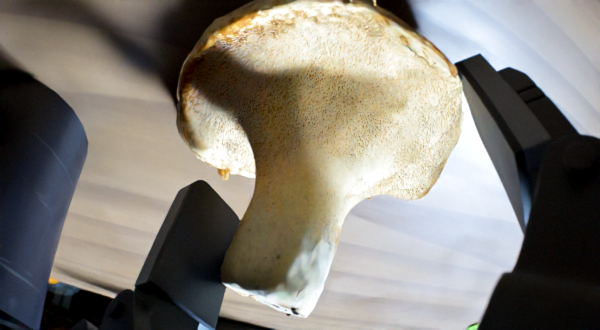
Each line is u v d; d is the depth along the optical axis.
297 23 0.072
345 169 0.088
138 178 0.156
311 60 0.081
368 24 0.063
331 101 0.084
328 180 0.088
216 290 0.092
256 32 0.078
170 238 0.085
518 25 0.076
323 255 0.087
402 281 0.226
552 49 0.079
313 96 0.085
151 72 0.107
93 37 0.094
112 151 0.141
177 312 0.081
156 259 0.080
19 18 0.084
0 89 0.097
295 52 0.081
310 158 0.087
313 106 0.085
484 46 0.086
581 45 0.073
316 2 0.062
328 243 0.087
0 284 0.080
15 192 0.092
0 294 0.079
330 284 0.237
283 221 0.084
